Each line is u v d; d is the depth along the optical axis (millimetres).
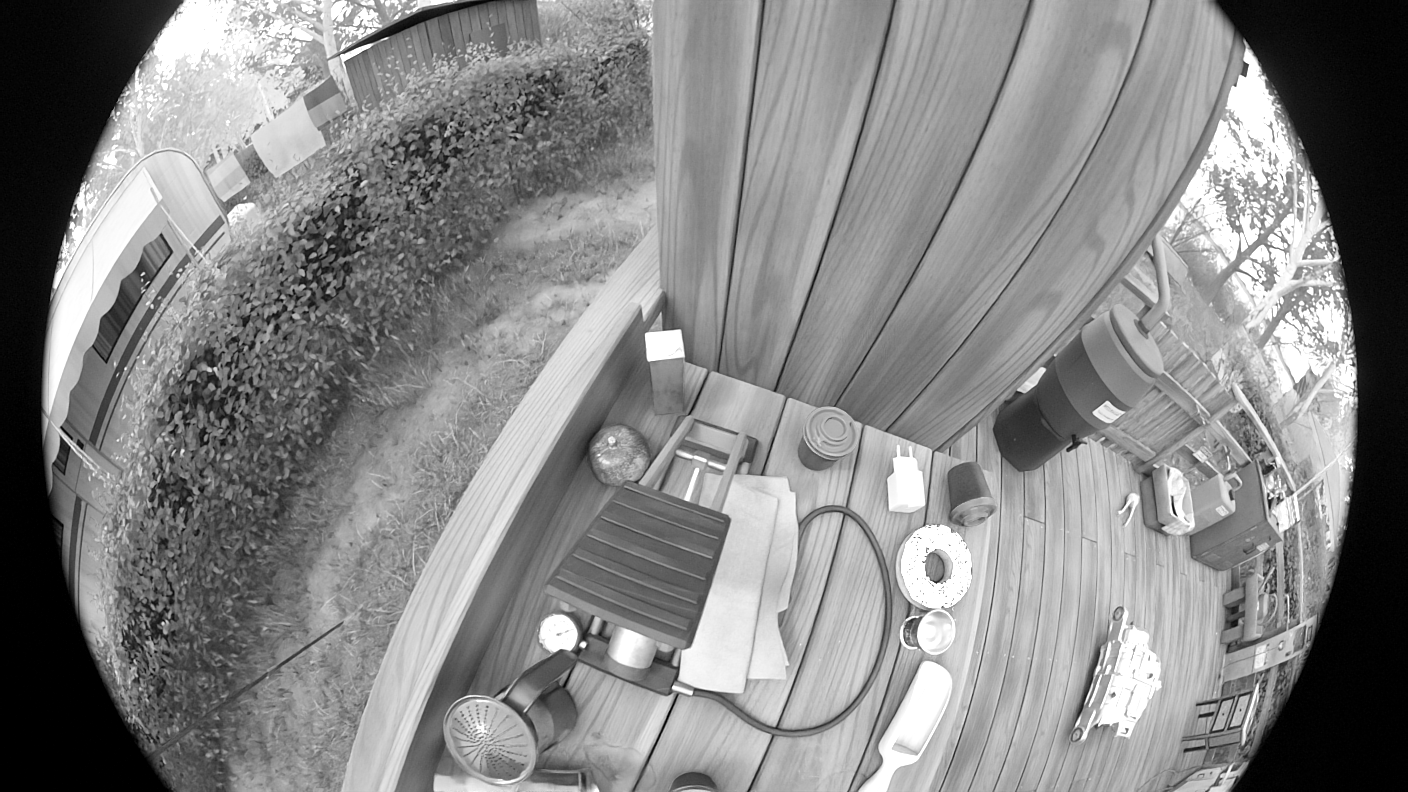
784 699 334
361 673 1198
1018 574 1166
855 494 454
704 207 417
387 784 175
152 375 546
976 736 853
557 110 2555
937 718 282
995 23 143
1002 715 879
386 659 284
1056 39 121
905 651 356
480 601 310
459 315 2279
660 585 215
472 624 303
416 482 1744
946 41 178
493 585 329
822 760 295
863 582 400
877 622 375
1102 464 1418
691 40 256
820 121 288
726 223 426
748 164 353
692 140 349
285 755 726
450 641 271
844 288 438
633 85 3256
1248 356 1333
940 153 263
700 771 291
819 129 295
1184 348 788
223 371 982
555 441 380
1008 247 299
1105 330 855
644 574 220
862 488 458
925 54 196
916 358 477
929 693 315
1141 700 568
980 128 225
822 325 501
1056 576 1144
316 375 1639
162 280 1010
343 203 1383
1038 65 150
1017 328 365
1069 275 280
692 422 440
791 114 292
